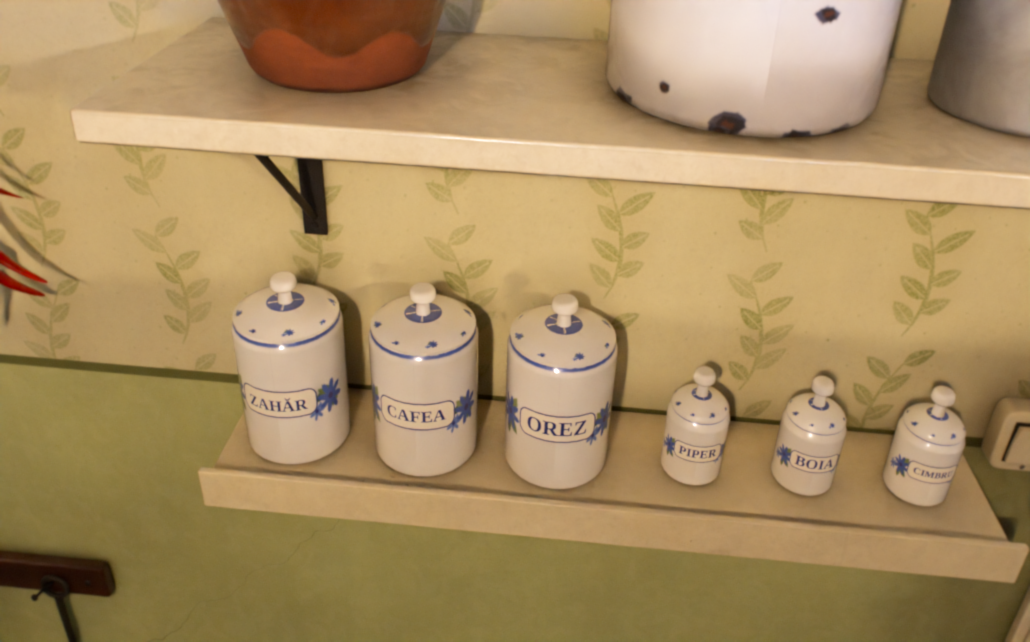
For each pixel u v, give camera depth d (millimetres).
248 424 826
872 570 997
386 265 859
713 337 866
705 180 534
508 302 867
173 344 931
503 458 847
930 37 709
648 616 1067
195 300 901
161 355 940
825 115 540
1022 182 517
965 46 575
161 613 1148
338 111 563
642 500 805
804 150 534
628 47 569
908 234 794
